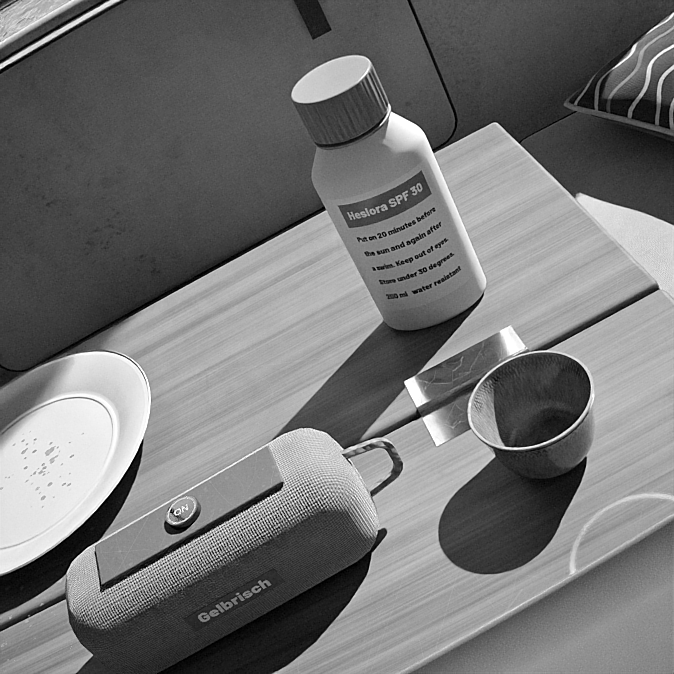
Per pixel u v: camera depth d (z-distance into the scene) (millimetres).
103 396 664
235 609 452
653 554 398
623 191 1048
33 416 685
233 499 446
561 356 466
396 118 512
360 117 490
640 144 1091
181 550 441
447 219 544
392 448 469
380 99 497
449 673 399
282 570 448
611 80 1063
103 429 637
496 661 397
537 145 1190
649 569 398
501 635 398
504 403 483
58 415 672
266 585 450
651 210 1005
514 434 486
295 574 452
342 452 462
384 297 572
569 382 471
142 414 612
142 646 446
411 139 512
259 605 456
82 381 683
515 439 484
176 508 452
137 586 439
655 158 1060
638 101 1023
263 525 438
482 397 474
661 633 379
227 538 439
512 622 398
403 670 400
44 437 660
